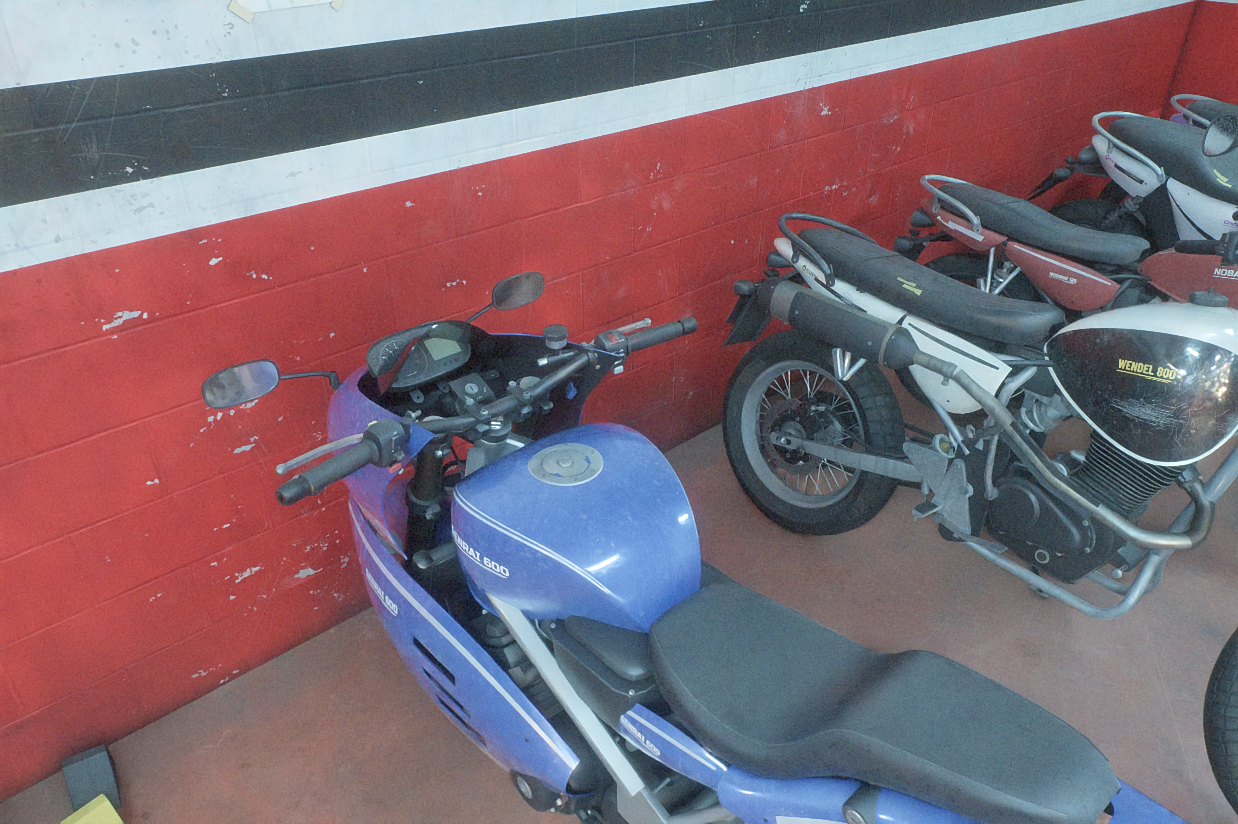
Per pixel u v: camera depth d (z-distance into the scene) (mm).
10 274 1577
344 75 1837
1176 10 4672
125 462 1852
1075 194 4749
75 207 1603
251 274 1873
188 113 1667
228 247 1818
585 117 2306
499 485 1391
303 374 1660
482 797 1983
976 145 3789
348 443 1388
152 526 1950
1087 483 2018
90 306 1686
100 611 1948
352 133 1898
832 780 1037
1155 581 2077
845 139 3125
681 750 1197
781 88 2784
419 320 2210
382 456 1340
